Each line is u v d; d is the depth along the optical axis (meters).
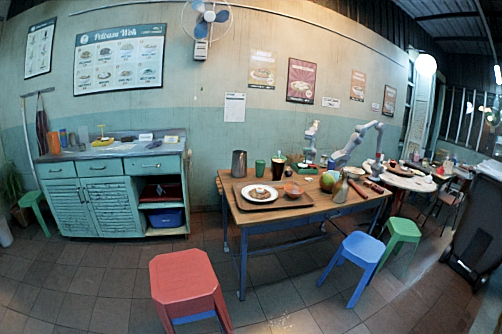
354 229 1.907
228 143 1.928
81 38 1.036
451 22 1.549
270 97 1.890
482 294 0.642
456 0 1.006
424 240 1.586
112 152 1.168
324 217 1.019
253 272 1.352
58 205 1.087
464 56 2.233
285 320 0.951
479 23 1.051
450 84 2.850
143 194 1.539
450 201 1.594
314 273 1.344
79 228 1.210
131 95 1.454
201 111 1.729
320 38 1.797
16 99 0.895
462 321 0.544
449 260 1.152
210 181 2.010
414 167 1.997
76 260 1.064
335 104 2.156
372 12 1.892
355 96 2.211
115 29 1.145
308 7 1.615
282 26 1.637
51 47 0.914
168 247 1.507
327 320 0.927
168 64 1.470
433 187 1.268
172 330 0.568
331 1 1.678
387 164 1.702
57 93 1.135
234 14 1.462
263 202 0.976
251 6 1.470
